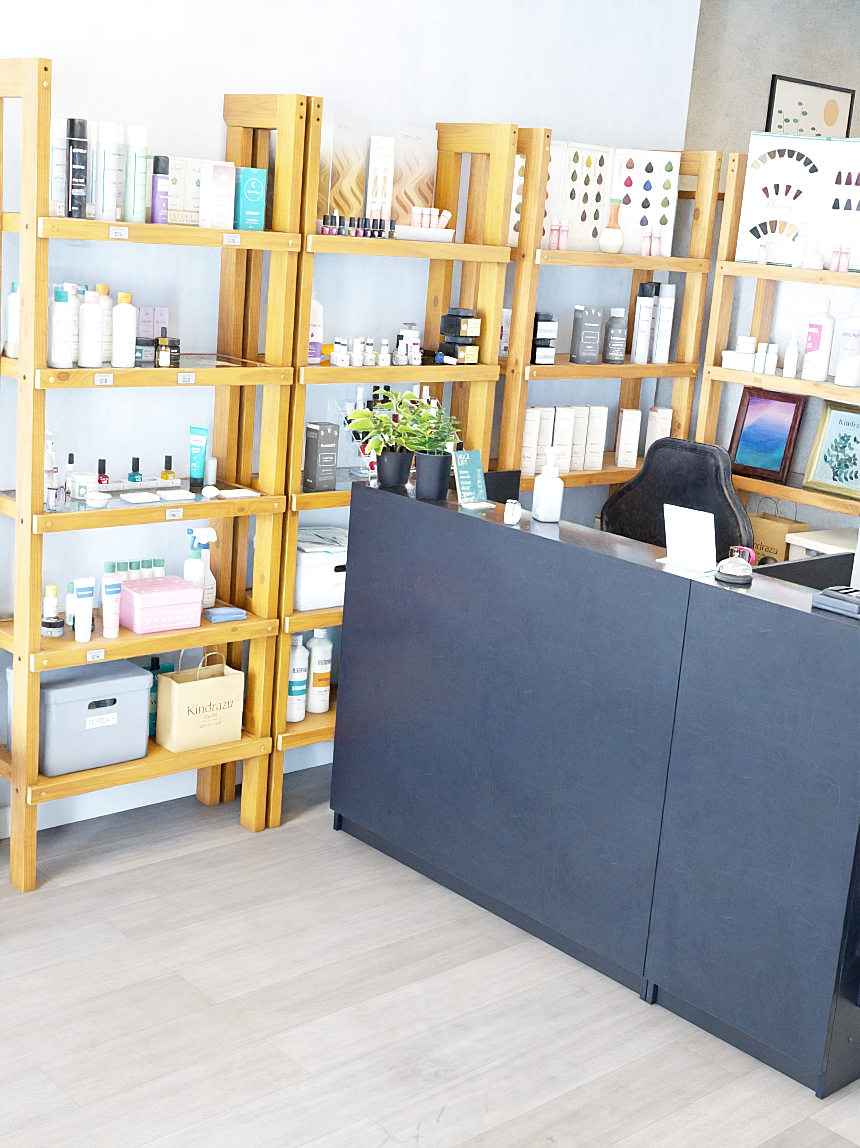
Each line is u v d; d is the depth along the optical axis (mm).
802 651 3203
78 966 3609
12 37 3786
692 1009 3570
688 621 3421
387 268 4751
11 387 3992
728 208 5149
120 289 4142
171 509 3969
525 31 4915
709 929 3463
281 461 4201
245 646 4709
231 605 4402
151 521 3938
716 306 5224
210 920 3888
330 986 3610
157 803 4600
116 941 3742
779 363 5472
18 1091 3099
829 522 5382
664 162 5019
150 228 3746
